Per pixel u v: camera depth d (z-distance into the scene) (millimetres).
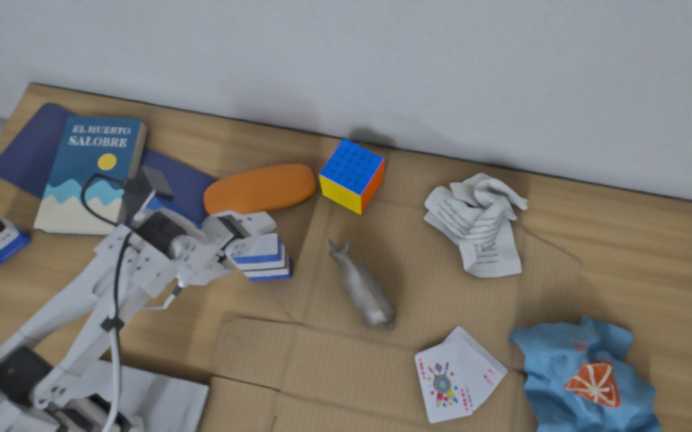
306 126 675
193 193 645
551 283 596
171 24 529
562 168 636
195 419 534
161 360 572
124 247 343
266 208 608
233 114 687
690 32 397
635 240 617
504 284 596
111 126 657
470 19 434
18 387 315
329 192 620
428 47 478
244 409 549
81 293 348
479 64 485
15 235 601
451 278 600
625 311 585
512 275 600
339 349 571
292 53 532
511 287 595
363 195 585
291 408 548
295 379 560
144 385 547
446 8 428
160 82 648
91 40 590
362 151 594
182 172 656
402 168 655
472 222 589
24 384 316
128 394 544
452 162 660
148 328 586
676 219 626
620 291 594
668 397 550
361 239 619
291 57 539
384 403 549
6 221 598
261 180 611
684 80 448
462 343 563
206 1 484
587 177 643
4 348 328
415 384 556
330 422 543
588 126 541
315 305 590
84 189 383
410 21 451
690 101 471
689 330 576
